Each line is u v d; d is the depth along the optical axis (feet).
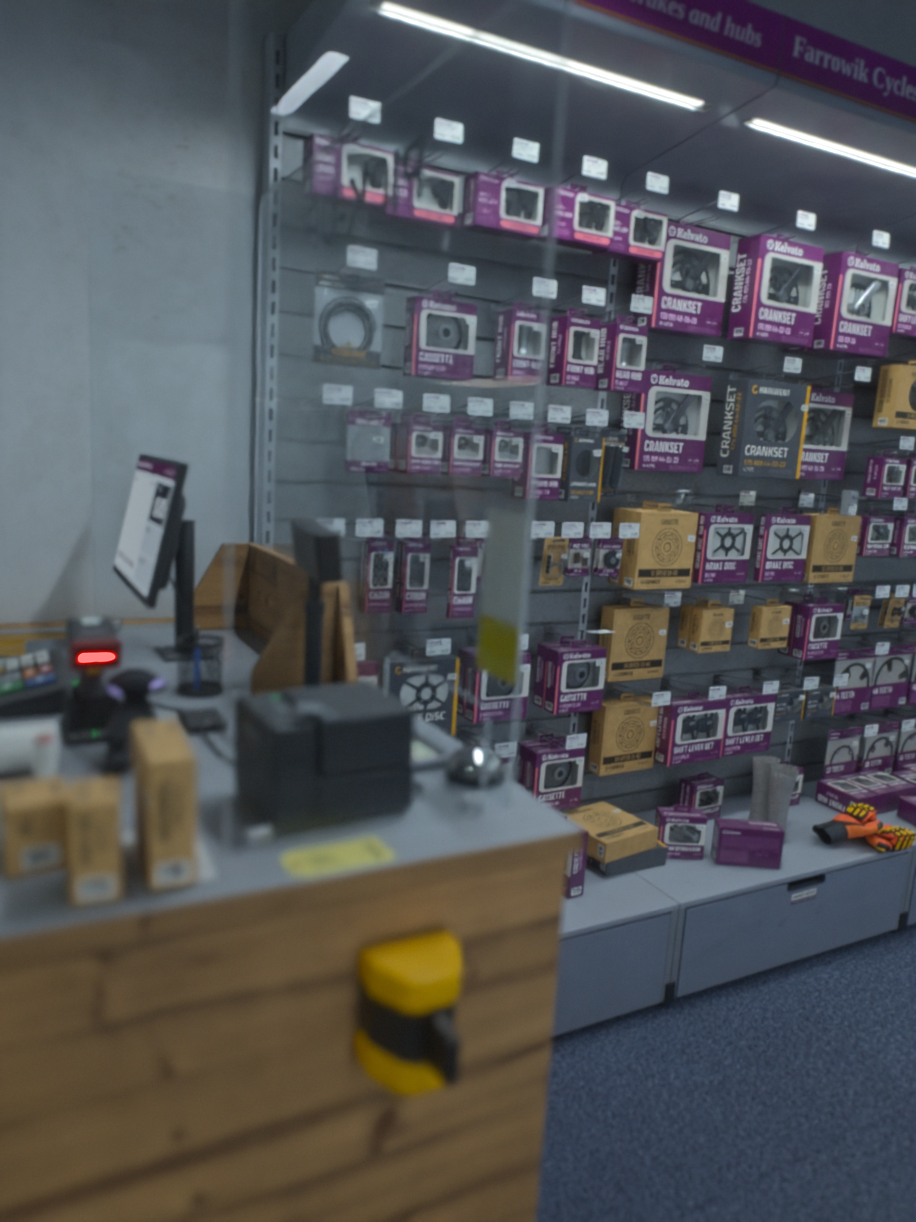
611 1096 6.964
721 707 9.411
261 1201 3.303
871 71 7.060
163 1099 3.037
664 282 8.212
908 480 10.102
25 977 2.740
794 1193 6.140
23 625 6.687
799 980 8.691
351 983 3.306
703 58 6.316
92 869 2.835
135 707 4.102
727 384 8.844
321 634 5.040
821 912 8.908
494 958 3.608
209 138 6.761
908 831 9.197
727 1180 6.217
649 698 9.282
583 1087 7.045
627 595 9.238
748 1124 6.756
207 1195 3.190
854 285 9.074
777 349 9.563
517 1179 3.910
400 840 3.449
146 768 2.923
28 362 6.480
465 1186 3.772
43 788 3.119
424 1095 3.573
